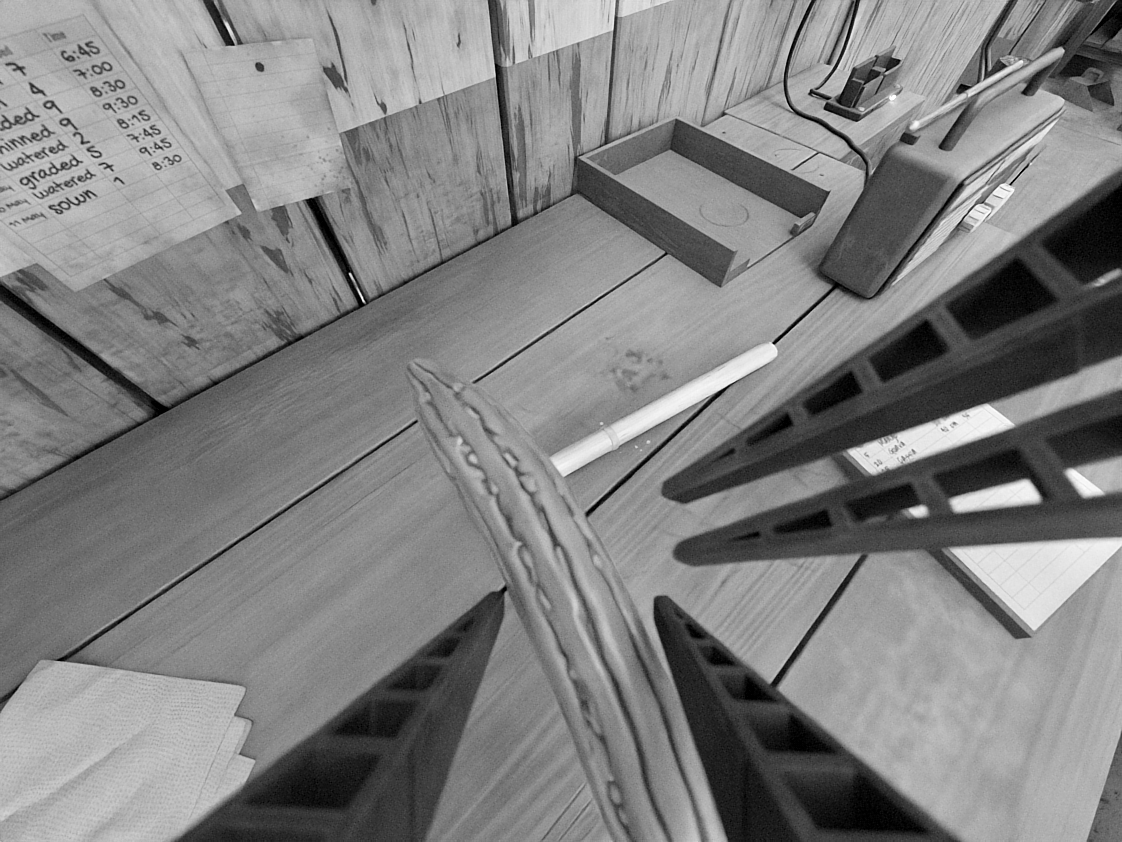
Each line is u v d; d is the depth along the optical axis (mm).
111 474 347
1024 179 1155
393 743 67
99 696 263
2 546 316
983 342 74
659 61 535
